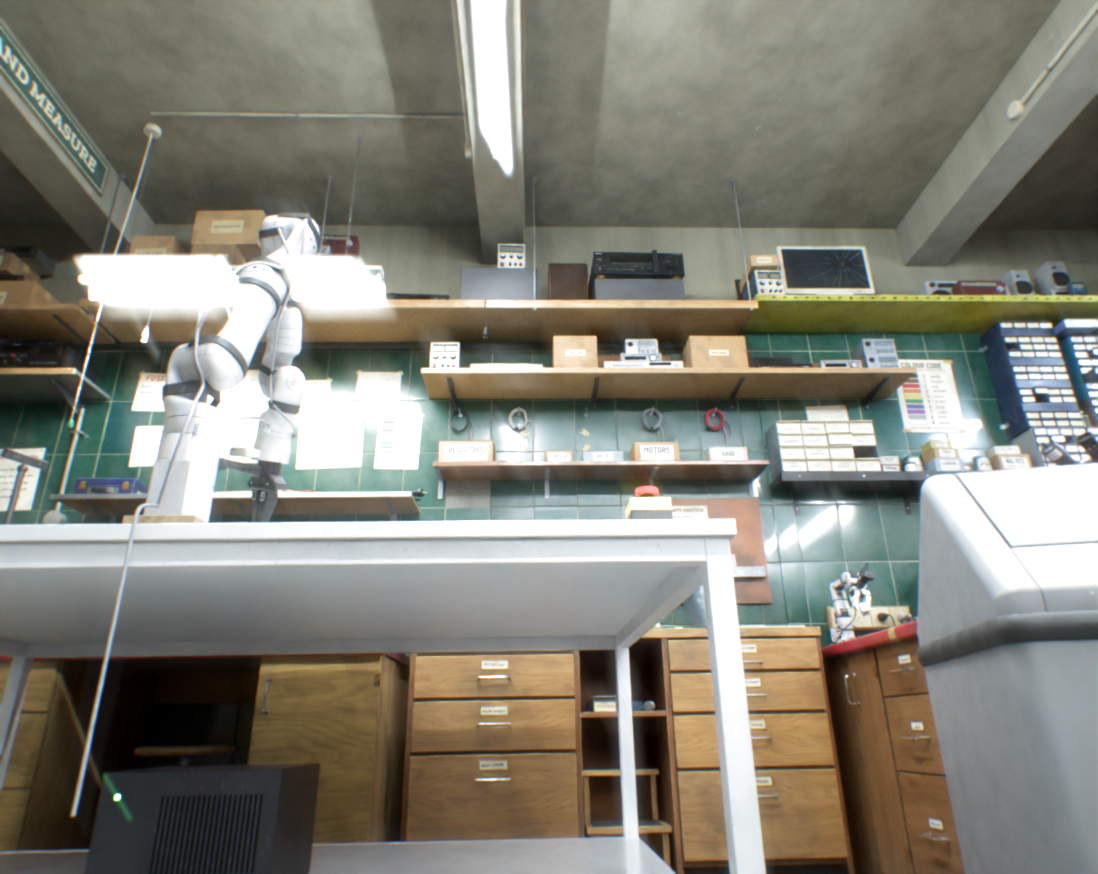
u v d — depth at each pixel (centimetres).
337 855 182.6
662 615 161.2
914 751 215.2
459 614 180.1
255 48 283.4
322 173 347.2
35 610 163.7
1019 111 289.8
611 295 333.1
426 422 341.5
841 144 335.0
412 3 267.0
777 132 327.7
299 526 108.7
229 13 269.5
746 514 327.2
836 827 239.8
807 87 304.8
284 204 367.0
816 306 342.6
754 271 346.8
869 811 244.0
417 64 291.4
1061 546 84.2
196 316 330.1
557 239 383.5
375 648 222.5
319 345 352.4
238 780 142.0
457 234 382.9
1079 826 70.5
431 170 346.5
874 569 320.6
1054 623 76.6
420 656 256.6
